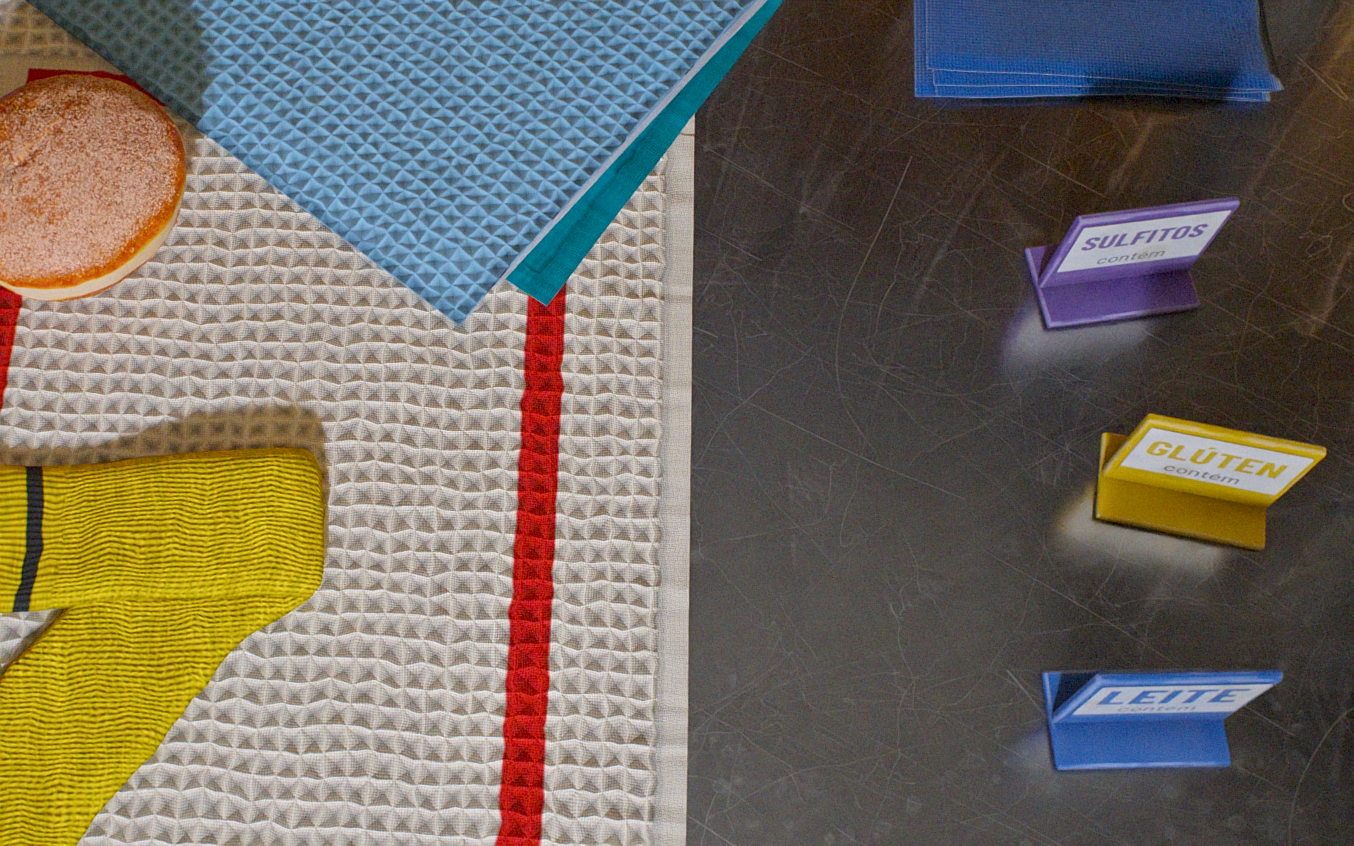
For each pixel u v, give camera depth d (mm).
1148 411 738
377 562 700
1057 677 688
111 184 700
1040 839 668
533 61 787
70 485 701
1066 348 748
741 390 737
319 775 667
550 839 660
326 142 768
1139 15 808
